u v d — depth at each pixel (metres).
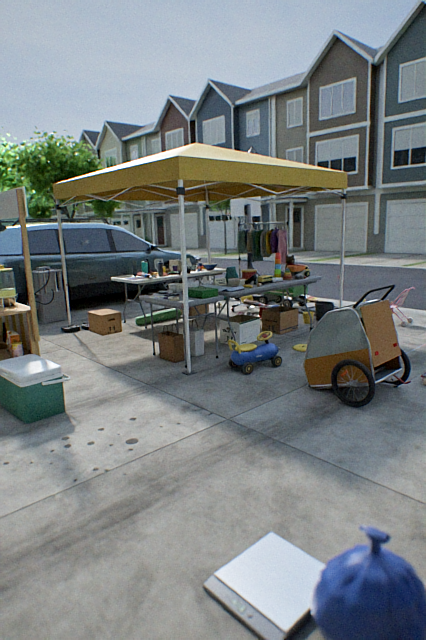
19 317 4.443
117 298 9.436
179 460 2.838
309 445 2.972
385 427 3.188
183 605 1.740
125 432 3.251
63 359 5.133
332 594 1.432
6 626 1.661
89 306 8.581
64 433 3.264
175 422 3.392
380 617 1.348
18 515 2.328
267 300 7.903
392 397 3.720
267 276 5.483
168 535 2.146
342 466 2.701
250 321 5.527
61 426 3.382
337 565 1.494
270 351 4.584
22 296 7.428
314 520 2.219
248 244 7.145
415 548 1.997
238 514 2.287
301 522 2.207
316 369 3.880
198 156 4.252
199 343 5.081
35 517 2.309
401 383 3.878
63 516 2.312
